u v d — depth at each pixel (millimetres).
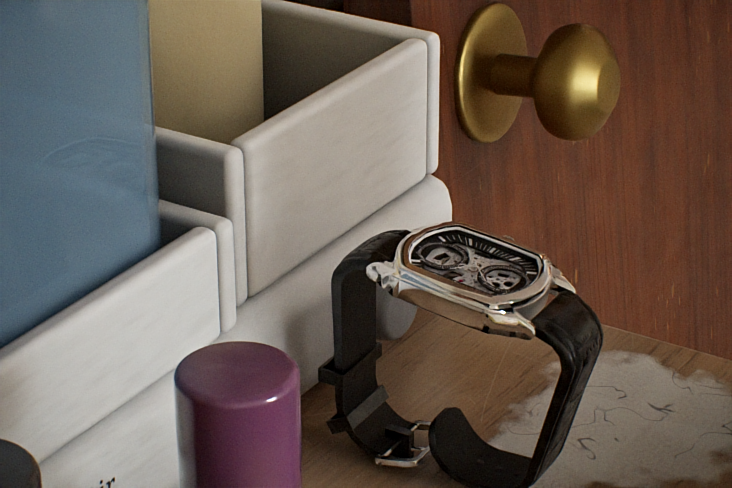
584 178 977
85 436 513
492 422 607
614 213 1013
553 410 541
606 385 626
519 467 573
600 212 998
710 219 1127
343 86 592
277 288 585
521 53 893
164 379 539
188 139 555
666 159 1061
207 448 422
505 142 901
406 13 817
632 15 1000
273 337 577
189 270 530
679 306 1105
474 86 859
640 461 585
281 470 428
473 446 580
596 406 614
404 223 634
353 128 600
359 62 648
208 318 544
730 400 618
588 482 576
